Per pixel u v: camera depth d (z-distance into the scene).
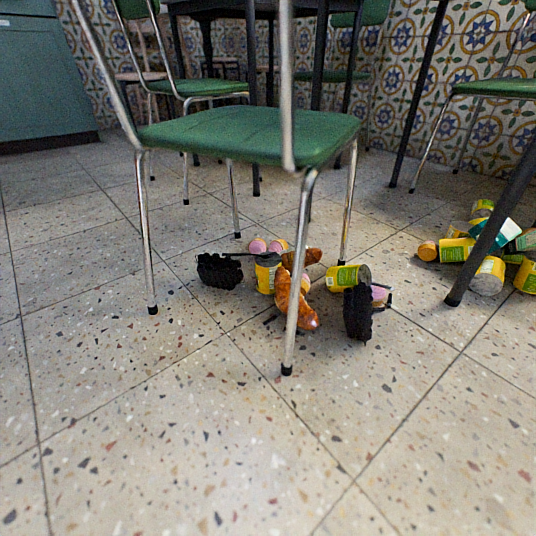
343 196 1.364
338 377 0.620
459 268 0.919
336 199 1.337
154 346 0.687
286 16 0.298
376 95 1.864
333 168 1.678
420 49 1.586
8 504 0.456
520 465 0.492
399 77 1.719
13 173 1.646
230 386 0.605
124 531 0.428
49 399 0.586
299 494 0.459
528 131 1.383
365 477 0.477
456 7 1.414
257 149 0.447
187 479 0.476
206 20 1.760
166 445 0.516
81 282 0.877
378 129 1.943
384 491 0.462
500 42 1.344
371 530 0.426
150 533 0.425
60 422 0.550
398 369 0.634
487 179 1.523
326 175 1.587
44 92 1.849
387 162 1.759
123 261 0.962
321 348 0.680
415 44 1.595
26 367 0.646
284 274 0.758
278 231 1.110
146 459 0.499
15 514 0.446
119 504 0.452
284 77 0.337
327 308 0.783
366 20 1.579
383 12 1.514
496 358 0.656
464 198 1.338
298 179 1.541
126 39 1.173
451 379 0.615
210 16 1.409
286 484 0.469
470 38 1.416
